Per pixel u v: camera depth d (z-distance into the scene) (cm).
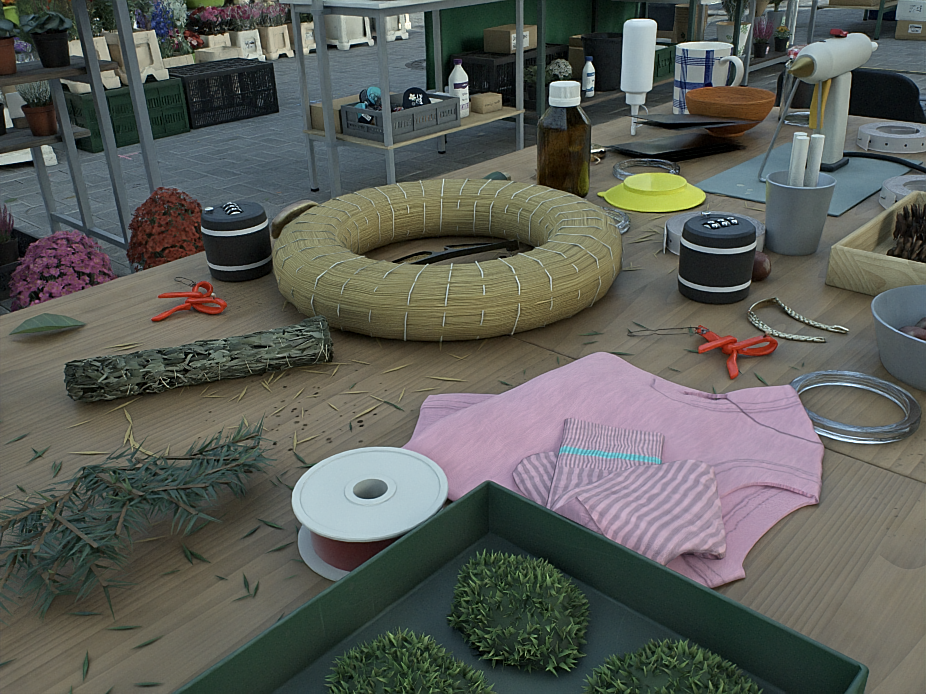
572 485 46.8
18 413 58.6
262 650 35.1
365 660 36.0
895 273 69.2
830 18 880.8
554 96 91.9
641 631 38.8
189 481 44.4
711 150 112.6
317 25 337.6
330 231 74.6
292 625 36.0
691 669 34.1
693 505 43.2
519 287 63.9
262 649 35.1
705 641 37.5
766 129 123.9
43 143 296.0
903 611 39.7
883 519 45.6
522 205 81.5
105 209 374.9
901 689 35.8
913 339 55.3
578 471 47.9
